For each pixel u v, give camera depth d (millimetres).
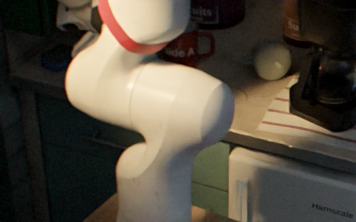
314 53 1988
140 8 1355
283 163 2074
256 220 2154
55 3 2072
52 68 2181
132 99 1430
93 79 1440
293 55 2234
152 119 1429
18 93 2230
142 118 1435
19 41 2170
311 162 2021
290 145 2019
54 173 2320
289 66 2210
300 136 2041
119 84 1431
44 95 2207
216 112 1419
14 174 2293
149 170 1483
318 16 1958
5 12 2087
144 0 1349
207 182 2180
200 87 1418
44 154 2299
